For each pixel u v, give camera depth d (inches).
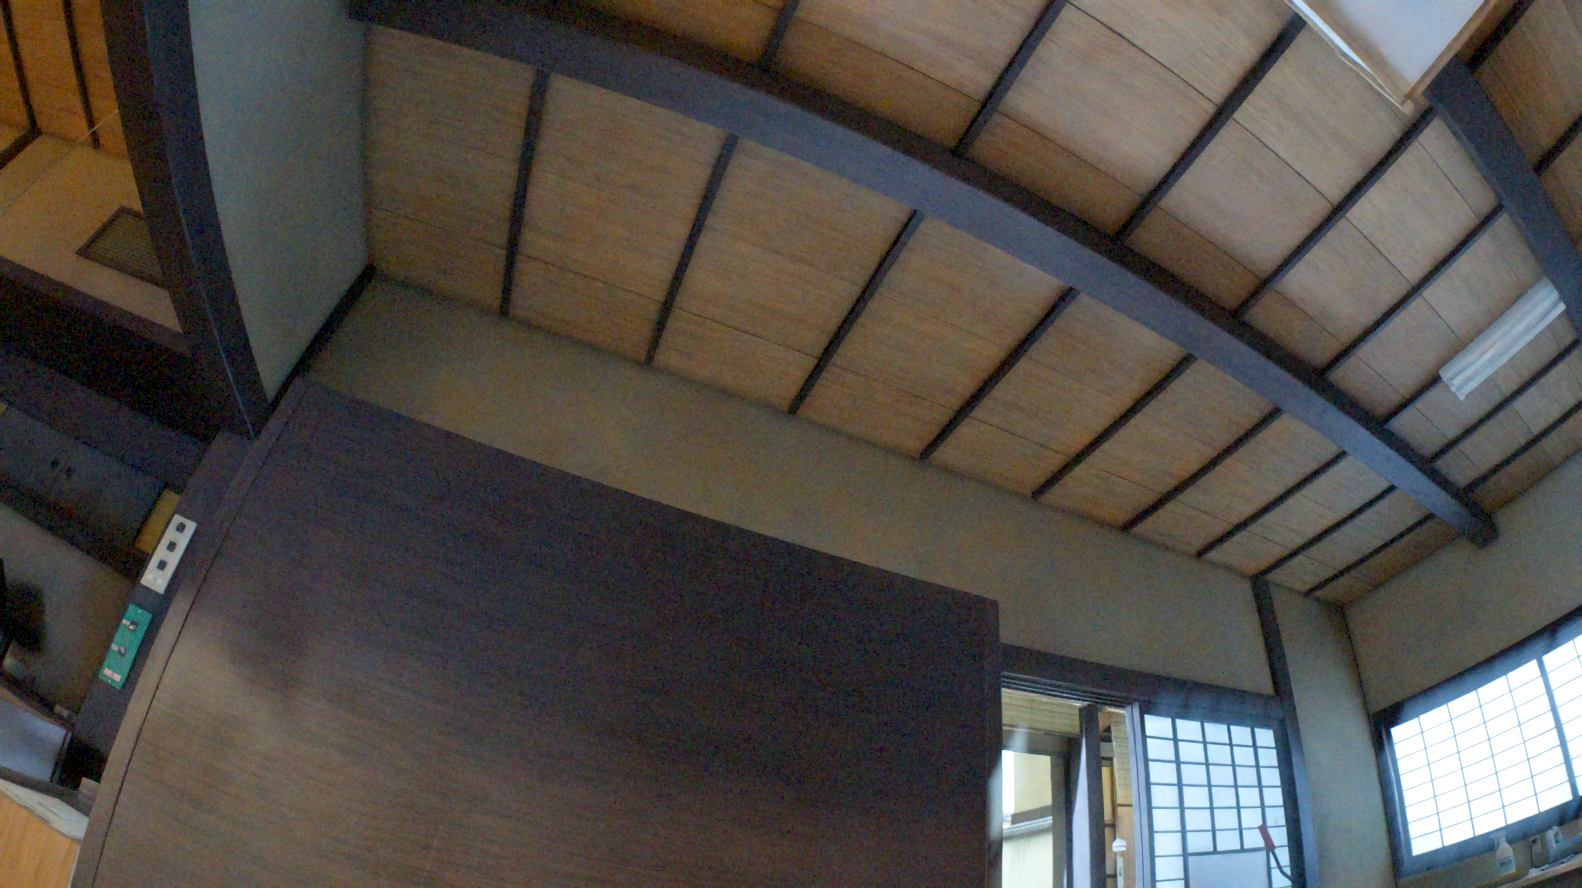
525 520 21.81
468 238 71.06
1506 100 40.45
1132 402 81.35
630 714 19.66
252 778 13.66
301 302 60.40
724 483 79.51
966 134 56.82
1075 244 59.41
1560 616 71.07
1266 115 50.36
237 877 11.96
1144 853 72.33
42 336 58.31
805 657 23.09
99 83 55.81
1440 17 20.73
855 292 73.38
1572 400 66.69
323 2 41.97
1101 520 101.66
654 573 22.68
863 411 87.77
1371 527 97.38
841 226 66.97
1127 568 99.04
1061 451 90.10
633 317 78.86
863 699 22.98
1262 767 87.93
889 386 83.84
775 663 22.54
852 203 64.77
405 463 21.00
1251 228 59.80
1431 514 92.23
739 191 64.81
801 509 81.71
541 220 68.92
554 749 18.12
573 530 22.34
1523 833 62.70
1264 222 58.93
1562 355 60.43
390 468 20.66
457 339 75.44
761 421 86.86
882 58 53.04
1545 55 35.23
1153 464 90.27
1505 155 40.77
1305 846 79.57
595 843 17.00
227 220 42.21
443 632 18.63
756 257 70.99
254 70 37.57
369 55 53.18
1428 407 73.96
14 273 49.07
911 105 56.19
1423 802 85.97
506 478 22.34
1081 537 98.58
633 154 62.22
